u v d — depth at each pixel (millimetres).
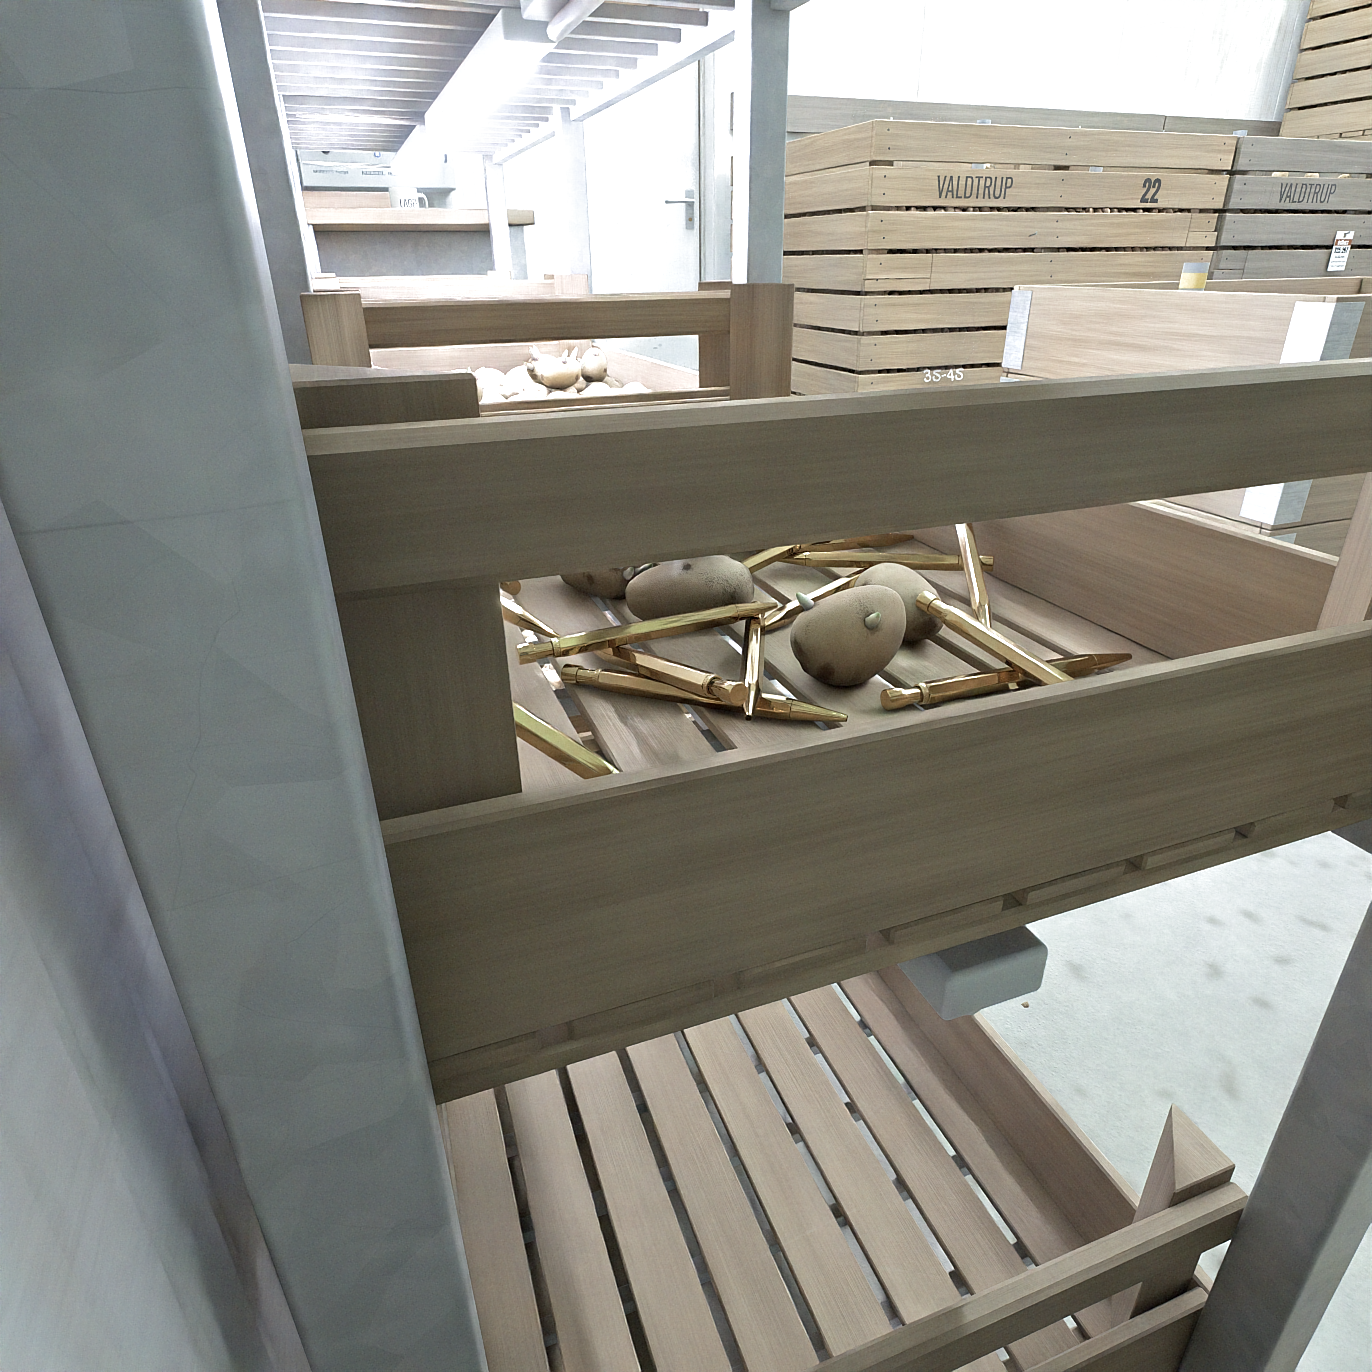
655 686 404
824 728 428
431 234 2305
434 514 169
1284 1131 407
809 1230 588
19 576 146
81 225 101
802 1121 663
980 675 406
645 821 217
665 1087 691
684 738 376
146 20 96
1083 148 3173
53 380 106
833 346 3347
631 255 4078
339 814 142
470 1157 639
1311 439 246
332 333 639
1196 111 4671
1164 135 3267
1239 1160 864
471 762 209
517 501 174
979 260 3206
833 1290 554
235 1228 204
